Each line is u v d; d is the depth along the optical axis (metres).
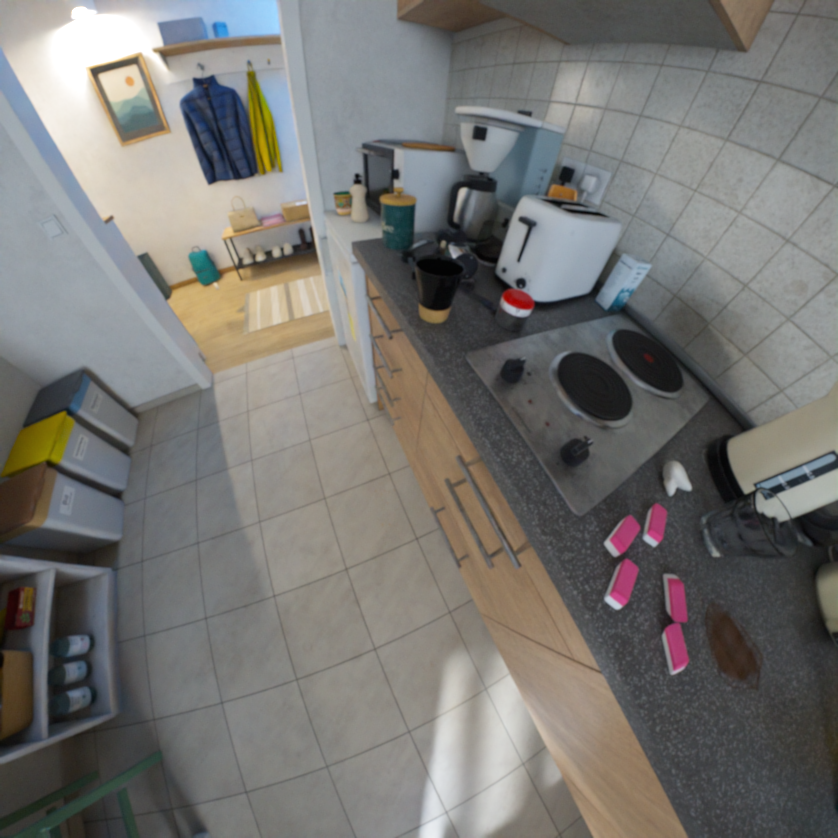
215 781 0.462
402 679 0.747
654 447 0.323
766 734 0.112
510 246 0.478
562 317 0.499
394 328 0.659
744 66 0.159
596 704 0.268
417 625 0.860
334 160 0.847
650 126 0.330
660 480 0.298
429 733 0.642
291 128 1.563
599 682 0.256
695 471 0.308
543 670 0.421
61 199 0.462
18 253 0.472
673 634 0.182
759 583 0.209
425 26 0.543
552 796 0.499
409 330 0.448
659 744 0.132
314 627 0.825
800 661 0.145
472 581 0.735
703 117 0.248
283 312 1.866
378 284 0.534
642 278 0.473
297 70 0.545
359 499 1.131
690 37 0.180
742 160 0.233
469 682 0.747
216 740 0.543
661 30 0.196
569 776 0.417
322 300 1.972
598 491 0.282
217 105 1.155
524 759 0.583
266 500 1.086
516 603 0.463
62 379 0.833
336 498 1.124
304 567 0.947
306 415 1.359
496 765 0.576
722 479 0.283
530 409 0.346
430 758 0.592
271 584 0.894
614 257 0.539
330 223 0.873
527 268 0.465
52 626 0.544
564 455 0.299
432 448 0.684
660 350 0.448
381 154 0.654
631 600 0.215
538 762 0.574
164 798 0.386
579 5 0.211
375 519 1.086
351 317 1.042
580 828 0.420
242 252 2.201
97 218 0.611
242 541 0.973
